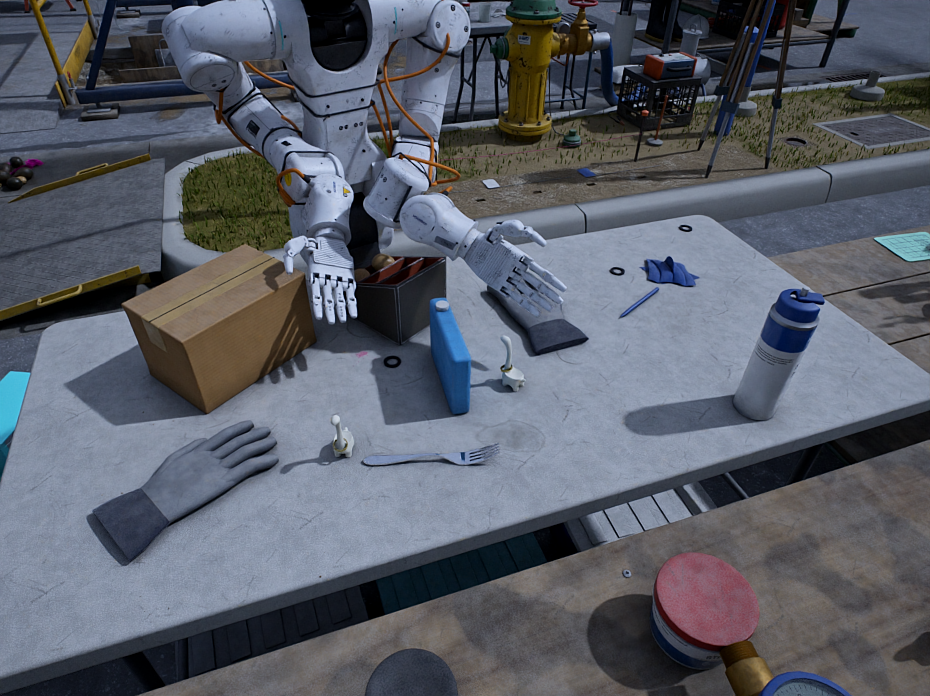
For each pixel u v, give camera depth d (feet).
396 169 3.296
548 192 10.012
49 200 10.148
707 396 3.412
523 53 10.701
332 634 2.160
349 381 3.462
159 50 18.521
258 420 3.220
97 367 3.521
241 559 2.598
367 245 4.682
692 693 2.028
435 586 4.424
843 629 2.202
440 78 4.138
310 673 2.058
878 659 2.123
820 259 5.469
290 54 3.570
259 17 3.353
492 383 3.468
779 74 9.900
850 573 2.373
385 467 2.991
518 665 2.088
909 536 2.505
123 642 2.345
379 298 3.598
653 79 11.755
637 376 3.532
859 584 2.338
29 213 9.900
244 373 3.347
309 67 3.645
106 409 3.265
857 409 3.351
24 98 14.003
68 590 2.480
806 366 3.623
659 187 10.204
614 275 4.359
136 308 3.132
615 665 2.093
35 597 2.455
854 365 3.637
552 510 2.820
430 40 3.965
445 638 2.155
